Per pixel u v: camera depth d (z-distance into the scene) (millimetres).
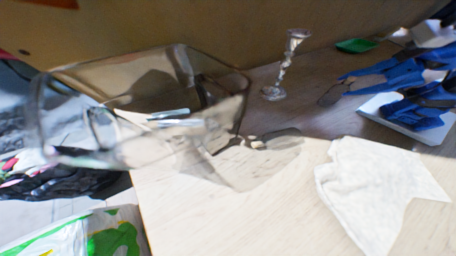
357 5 474
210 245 175
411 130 277
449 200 203
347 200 201
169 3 238
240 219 193
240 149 267
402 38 661
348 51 544
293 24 409
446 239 177
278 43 447
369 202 192
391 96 349
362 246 160
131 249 474
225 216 195
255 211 199
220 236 181
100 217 458
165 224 190
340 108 341
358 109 321
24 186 543
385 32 611
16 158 543
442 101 215
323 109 339
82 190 683
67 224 399
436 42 156
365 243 166
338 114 327
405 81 206
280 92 363
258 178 230
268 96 358
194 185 223
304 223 189
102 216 466
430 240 177
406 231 183
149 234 183
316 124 307
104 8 208
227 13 296
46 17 189
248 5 303
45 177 562
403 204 198
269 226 187
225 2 277
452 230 183
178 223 190
